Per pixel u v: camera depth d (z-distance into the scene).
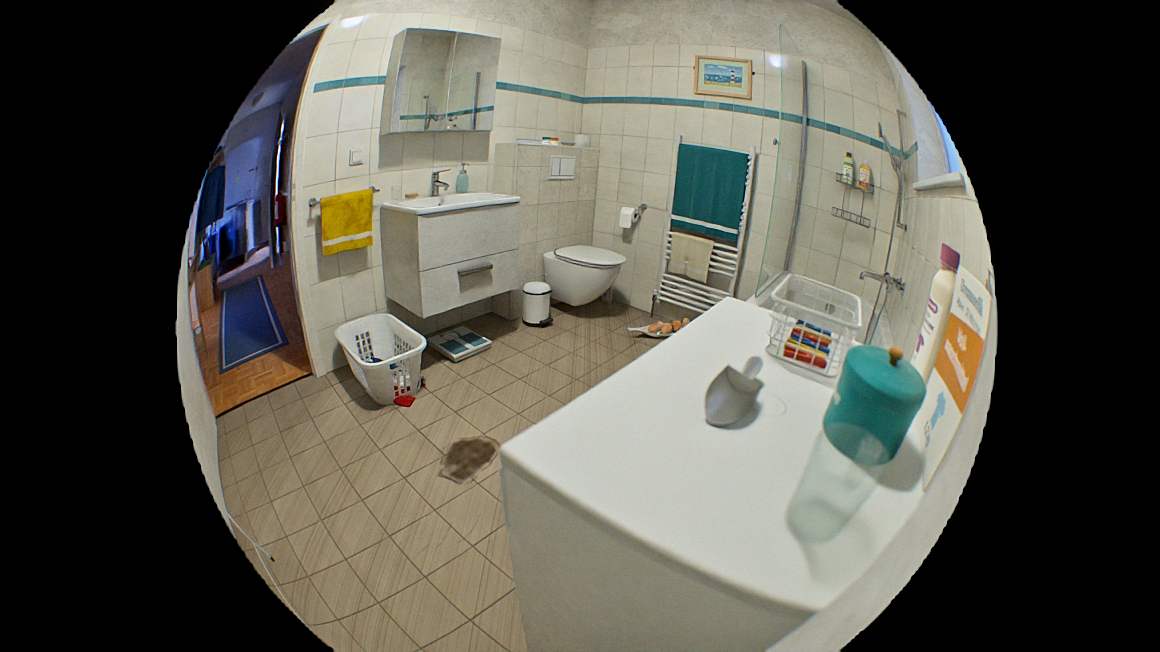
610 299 3.020
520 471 0.327
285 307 2.519
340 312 1.803
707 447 0.356
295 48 1.592
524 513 0.350
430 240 1.668
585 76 2.620
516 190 2.289
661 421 0.391
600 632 0.359
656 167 2.546
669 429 0.380
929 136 0.918
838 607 0.091
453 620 0.792
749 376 0.441
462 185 2.107
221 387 1.414
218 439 1.048
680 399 0.429
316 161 1.397
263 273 3.292
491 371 2.034
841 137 1.696
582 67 2.556
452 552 1.028
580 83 2.611
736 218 2.221
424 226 1.616
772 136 1.984
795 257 2.147
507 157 2.226
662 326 2.542
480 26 1.756
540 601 0.421
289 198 1.356
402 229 1.689
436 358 2.097
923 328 0.471
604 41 2.407
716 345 0.560
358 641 0.568
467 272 1.863
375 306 1.980
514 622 0.827
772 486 0.305
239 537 0.603
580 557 0.317
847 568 0.201
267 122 3.651
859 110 1.530
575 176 2.661
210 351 1.691
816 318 2.062
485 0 1.658
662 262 2.653
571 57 2.429
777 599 0.195
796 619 0.185
